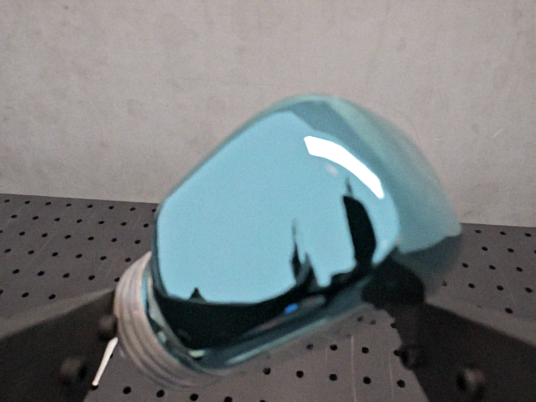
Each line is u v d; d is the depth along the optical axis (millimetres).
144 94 563
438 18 475
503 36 481
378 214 64
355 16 481
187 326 81
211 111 570
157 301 89
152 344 95
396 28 485
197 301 80
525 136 553
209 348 77
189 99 562
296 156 71
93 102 577
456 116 544
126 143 613
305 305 66
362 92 536
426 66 509
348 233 64
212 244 79
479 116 542
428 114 546
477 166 587
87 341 91
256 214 73
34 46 536
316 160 69
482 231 454
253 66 527
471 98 528
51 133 614
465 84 518
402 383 325
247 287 73
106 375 327
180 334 82
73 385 82
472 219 643
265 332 71
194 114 575
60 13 508
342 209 65
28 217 475
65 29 519
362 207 65
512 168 584
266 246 71
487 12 467
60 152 633
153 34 513
